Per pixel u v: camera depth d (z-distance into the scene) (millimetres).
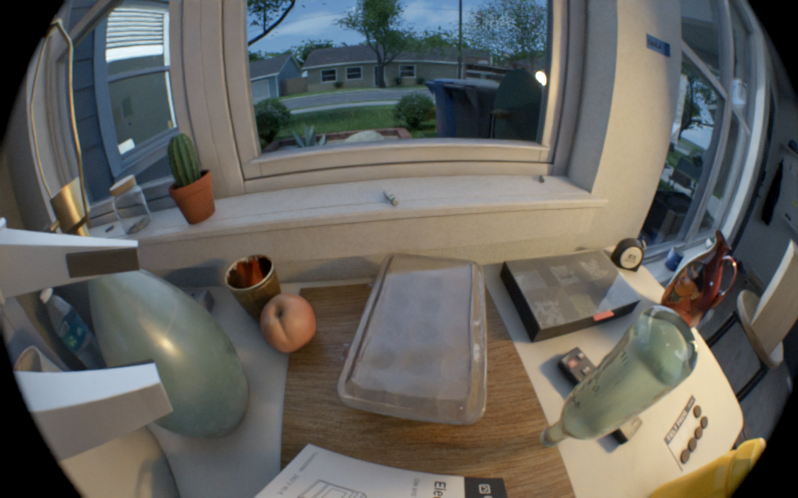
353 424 248
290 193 449
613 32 274
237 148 416
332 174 471
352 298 415
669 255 807
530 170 524
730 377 510
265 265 378
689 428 139
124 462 70
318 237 417
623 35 266
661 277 774
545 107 455
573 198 440
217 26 265
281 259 431
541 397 265
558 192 459
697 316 229
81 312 436
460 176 503
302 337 299
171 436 175
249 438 213
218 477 156
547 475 176
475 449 220
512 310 391
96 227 380
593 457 178
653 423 181
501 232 467
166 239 347
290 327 288
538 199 429
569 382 275
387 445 228
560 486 160
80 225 85
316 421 247
